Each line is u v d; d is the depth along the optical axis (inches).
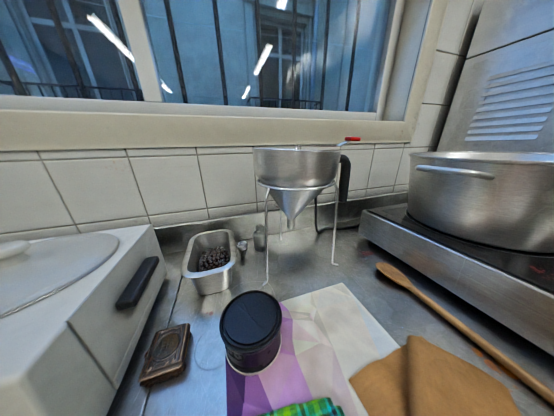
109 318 7.75
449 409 6.68
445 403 6.83
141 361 9.12
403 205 20.07
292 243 19.69
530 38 17.53
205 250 17.54
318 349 9.40
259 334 8.17
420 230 14.34
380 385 7.62
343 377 8.26
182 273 11.83
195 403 7.60
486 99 20.86
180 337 9.36
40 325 5.77
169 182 16.81
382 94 24.58
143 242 11.60
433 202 13.74
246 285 13.93
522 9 17.74
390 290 13.19
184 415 7.26
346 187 15.22
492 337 9.91
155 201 17.00
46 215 14.67
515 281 9.34
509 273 9.71
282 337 10.02
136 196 16.34
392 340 9.76
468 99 22.33
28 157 13.10
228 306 9.69
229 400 7.59
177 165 16.52
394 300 12.35
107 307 7.73
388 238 16.58
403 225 15.29
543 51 16.92
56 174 13.93
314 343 9.69
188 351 9.53
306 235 21.35
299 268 15.71
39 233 14.92
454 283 11.98
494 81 20.09
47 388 5.05
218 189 18.60
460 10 20.44
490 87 20.32
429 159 13.29
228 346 7.79
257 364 8.17
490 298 10.36
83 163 14.24
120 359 8.07
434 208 13.78
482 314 11.23
